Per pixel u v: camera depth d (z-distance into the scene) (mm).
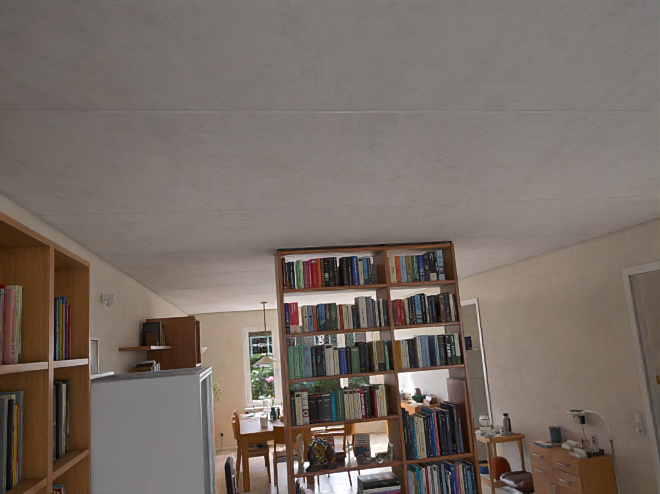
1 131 1635
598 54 1442
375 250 4153
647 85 1661
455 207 3119
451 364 4093
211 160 2027
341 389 3927
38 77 1340
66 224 2820
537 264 5598
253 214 2915
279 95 1538
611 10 1241
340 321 4009
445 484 3932
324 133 1847
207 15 1143
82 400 1838
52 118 1573
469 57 1406
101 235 3138
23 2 1057
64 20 1123
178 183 2275
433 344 4134
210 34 1213
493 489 5848
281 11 1149
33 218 2584
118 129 1685
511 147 2142
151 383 1948
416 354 4097
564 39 1352
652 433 4123
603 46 1402
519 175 2553
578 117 1880
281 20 1181
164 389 1952
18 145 1749
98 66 1311
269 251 4120
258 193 2518
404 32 1266
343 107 1651
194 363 5677
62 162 1930
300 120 1723
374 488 3846
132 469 1889
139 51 1260
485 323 6830
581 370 4960
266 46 1280
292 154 2030
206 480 2712
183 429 1939
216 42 1247
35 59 1260
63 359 1736
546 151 2226
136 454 1899
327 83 1488
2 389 1436
